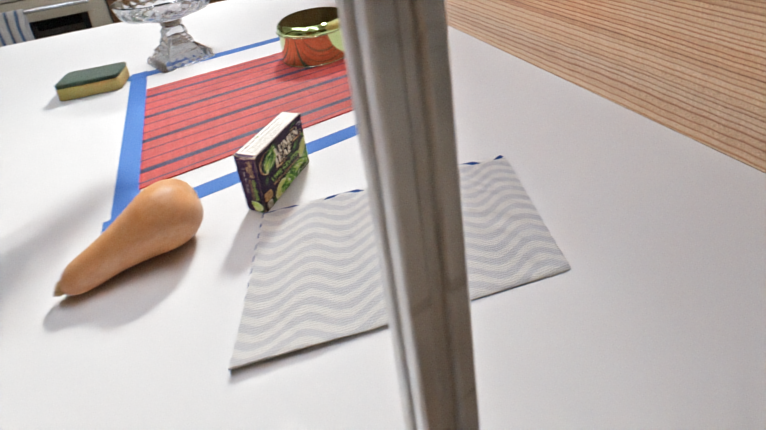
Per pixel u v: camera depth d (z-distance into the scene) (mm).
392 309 128
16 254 444
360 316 351
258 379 315
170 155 584
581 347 319
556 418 280
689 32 507
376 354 325
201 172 547
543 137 561
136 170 561
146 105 724
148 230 402
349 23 101
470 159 531
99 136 647
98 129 667
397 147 100
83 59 955
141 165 567
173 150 594
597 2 611
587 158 516
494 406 288
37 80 864
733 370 297
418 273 112
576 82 682
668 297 349
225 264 413
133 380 321
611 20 598
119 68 807
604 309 344
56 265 427
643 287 359
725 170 479
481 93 680
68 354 343
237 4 1286
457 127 597
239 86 764
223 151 583
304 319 353
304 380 312
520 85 695
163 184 429
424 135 109
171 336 350
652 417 276
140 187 526
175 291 389
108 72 793
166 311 371
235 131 627
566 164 509
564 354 315
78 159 595
